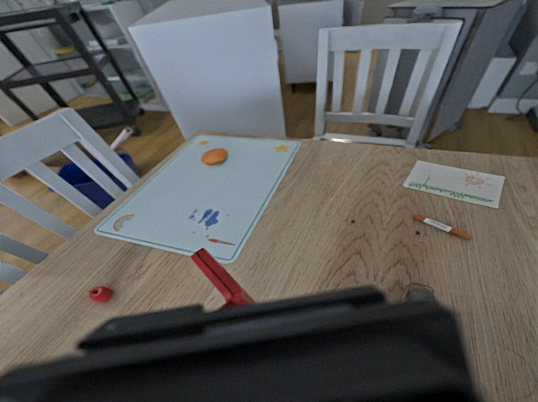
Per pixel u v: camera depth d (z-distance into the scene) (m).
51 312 0.396
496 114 1.933
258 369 0.053
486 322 0.319
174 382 0.052
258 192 0.541
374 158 0.584
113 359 0.059
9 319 0.396
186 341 0.063
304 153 0.630
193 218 0.507
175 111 1.251
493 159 0.536
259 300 0.372
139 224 0.512
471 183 0.492
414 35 0.818
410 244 0.411
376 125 1.793
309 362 0.053
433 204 0.466
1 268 0.524
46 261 0.472
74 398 0.052
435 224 0.423
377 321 0.061
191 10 1.128
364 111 2.201
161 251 0.459
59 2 3.507
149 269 0.433
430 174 0.523
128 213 0.540
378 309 0.066
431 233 0.422
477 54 1.288
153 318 0.082
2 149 0.516
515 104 1.864
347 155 0.604
